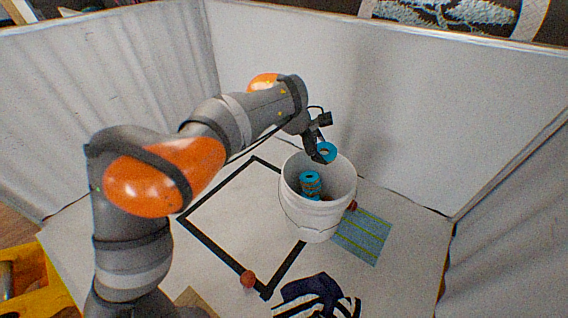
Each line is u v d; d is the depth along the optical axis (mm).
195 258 1019
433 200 1157
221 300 899
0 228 2109
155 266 425
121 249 390
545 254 519
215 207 1212
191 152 361
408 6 1244
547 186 637
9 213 2225
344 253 1030
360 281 945
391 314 861
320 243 1064
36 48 894
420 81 884
